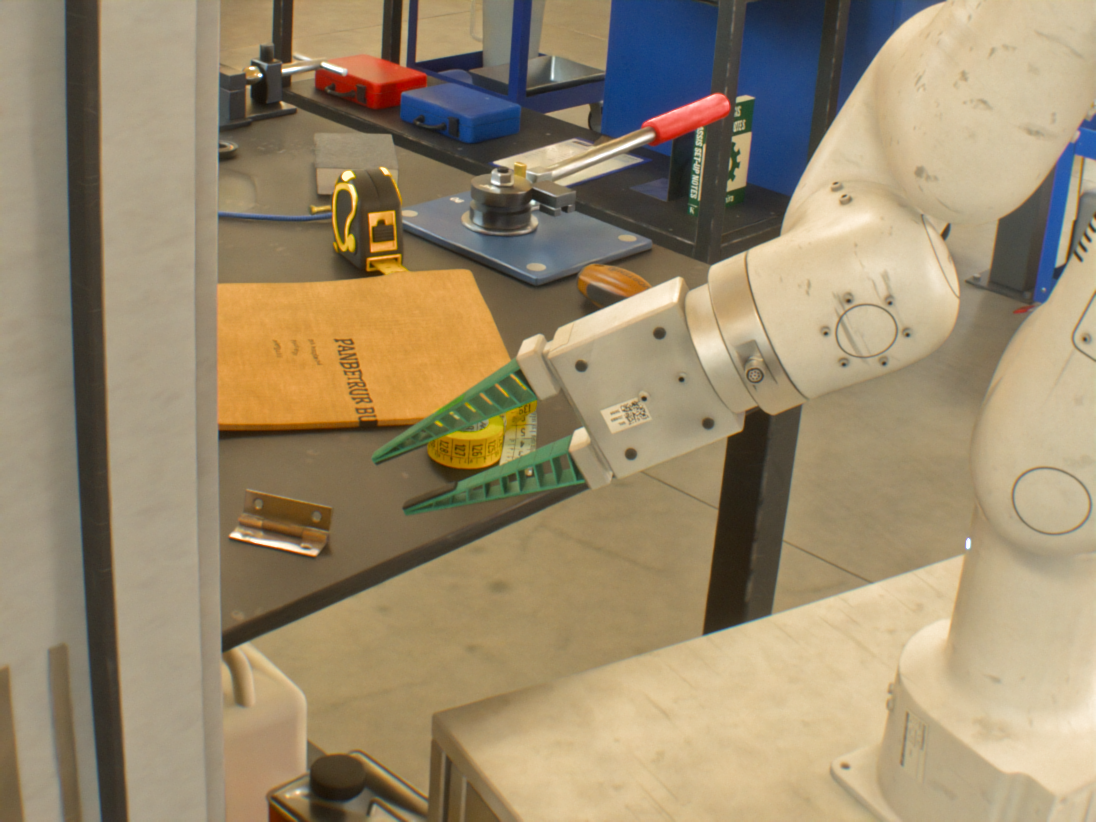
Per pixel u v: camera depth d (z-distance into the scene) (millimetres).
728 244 3405
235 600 803
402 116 4063
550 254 1274
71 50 467
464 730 843
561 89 4612
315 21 5962
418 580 2497
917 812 767
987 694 753
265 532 865
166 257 503
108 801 547
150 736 549
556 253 1277
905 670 791
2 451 490
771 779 817
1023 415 617
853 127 787
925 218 757
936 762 753
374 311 1139
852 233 740
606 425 796
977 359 3446
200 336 537
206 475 554
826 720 869
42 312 489
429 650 2320
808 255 746
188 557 542
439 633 2363
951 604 988
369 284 1180
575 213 1369
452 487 837
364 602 2427
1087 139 3303
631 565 2581
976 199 697
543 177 1367
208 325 538
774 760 833
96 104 469
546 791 799
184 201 503
